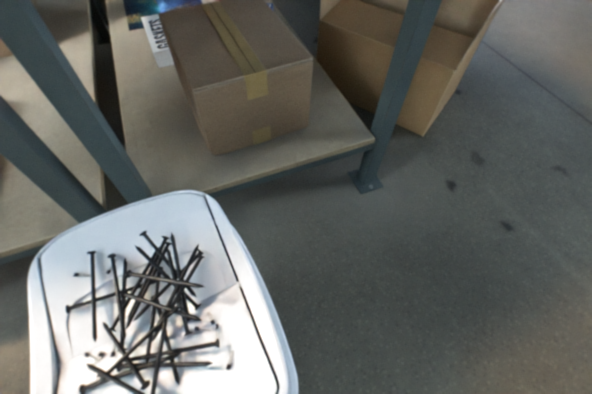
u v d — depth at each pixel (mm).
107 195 958
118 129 1117
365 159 914
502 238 890
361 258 851
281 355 321
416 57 636
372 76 1071
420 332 747
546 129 1140
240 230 895
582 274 832
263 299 367
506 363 712
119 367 323
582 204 958
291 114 761
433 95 984
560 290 807
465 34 1097
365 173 941
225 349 332
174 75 944
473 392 680
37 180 524
